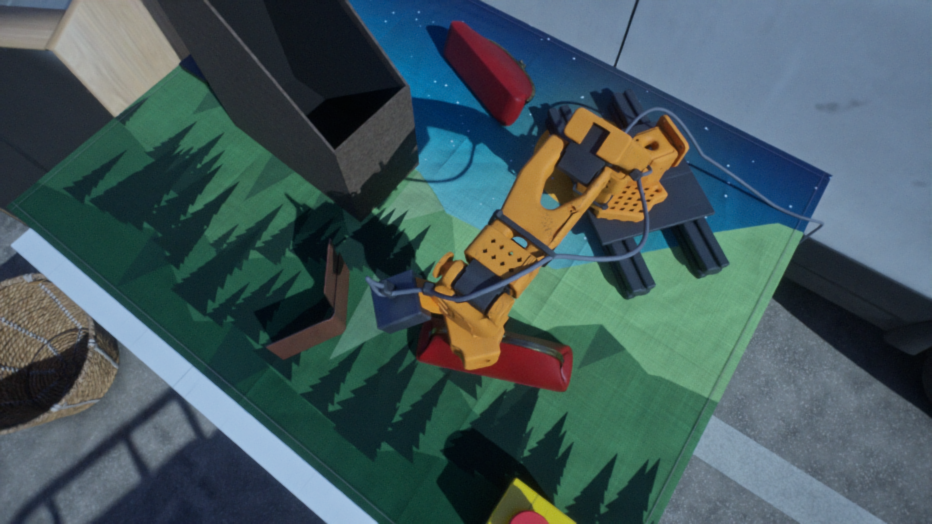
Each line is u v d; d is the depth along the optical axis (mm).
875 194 943
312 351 591
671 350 587
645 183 607
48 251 649
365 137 548
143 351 596
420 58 769
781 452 1333
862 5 705
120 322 610
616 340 592
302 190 678
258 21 647
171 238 652
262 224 658
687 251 625
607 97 736
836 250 1089
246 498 1302
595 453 543
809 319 1476
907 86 755
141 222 661
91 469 1333
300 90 743
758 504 1284
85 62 809
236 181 685
